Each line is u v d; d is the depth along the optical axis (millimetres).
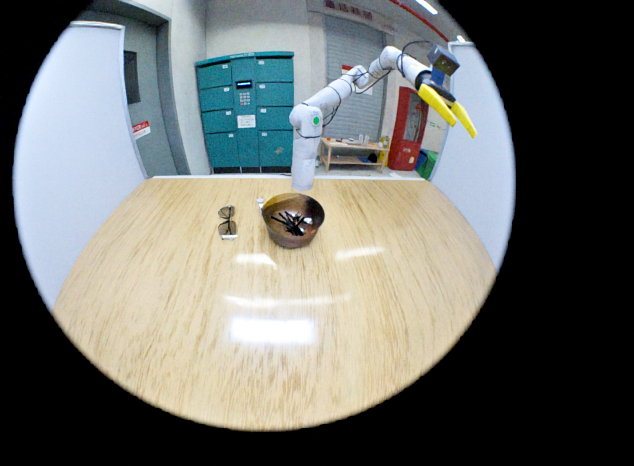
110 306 159
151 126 1104
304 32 1404
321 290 273
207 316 224
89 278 191
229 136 1935
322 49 1531
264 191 620
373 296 226
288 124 1813
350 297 242
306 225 439
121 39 280
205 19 1259
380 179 659
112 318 132
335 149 2448
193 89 1531
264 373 116
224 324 212
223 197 594
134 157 655
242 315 234
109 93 384
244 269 337
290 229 384
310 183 599
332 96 477
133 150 642
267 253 377
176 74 1129
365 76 470
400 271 254
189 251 375
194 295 265
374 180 654
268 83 1546
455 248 208
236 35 1481
